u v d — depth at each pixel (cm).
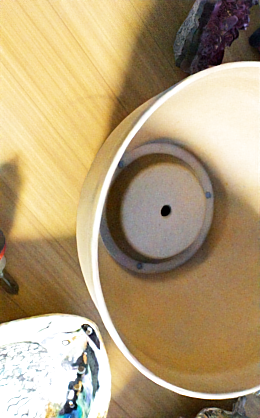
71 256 28.5
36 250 27.5
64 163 27.4
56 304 28.5
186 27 27.0
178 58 27.4
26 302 27.7
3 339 24.1
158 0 28.4
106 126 28.2
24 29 25.4
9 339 24.3
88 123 27.7
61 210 27.8
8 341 24.4
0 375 27.0
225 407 35.4
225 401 35.3
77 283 28.9
